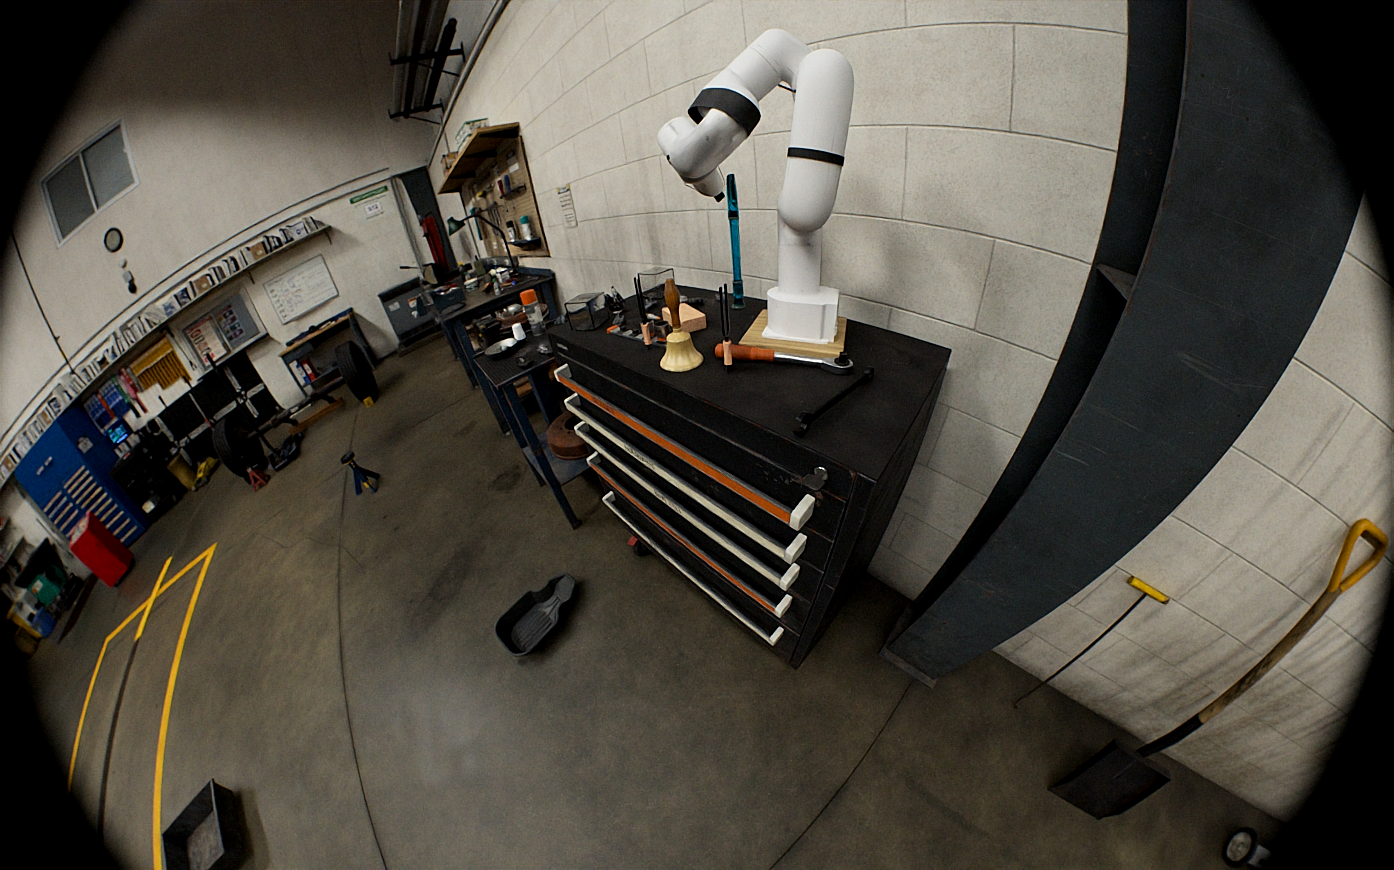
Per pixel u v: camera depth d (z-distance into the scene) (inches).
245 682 32.82
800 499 19.95
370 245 150.70
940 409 30.31
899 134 20.28
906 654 36.60
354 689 37.63
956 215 20.81
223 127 57.48
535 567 57.58
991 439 27.20
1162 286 6.43
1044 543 16.19
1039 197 15.44
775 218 33.38
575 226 63.39
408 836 22.45
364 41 85.29
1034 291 19.01
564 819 27.53
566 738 35.64
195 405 97.64
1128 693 19.45
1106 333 15.01
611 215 53.29
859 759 30.24
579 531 63.29
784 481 20.21
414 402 118.38
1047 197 15.01
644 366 26.20
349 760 28.48
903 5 13.32
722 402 21.28
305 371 138.59
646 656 44.43
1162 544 15.56
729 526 28.24
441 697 38.89
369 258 153.52
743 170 32.55
